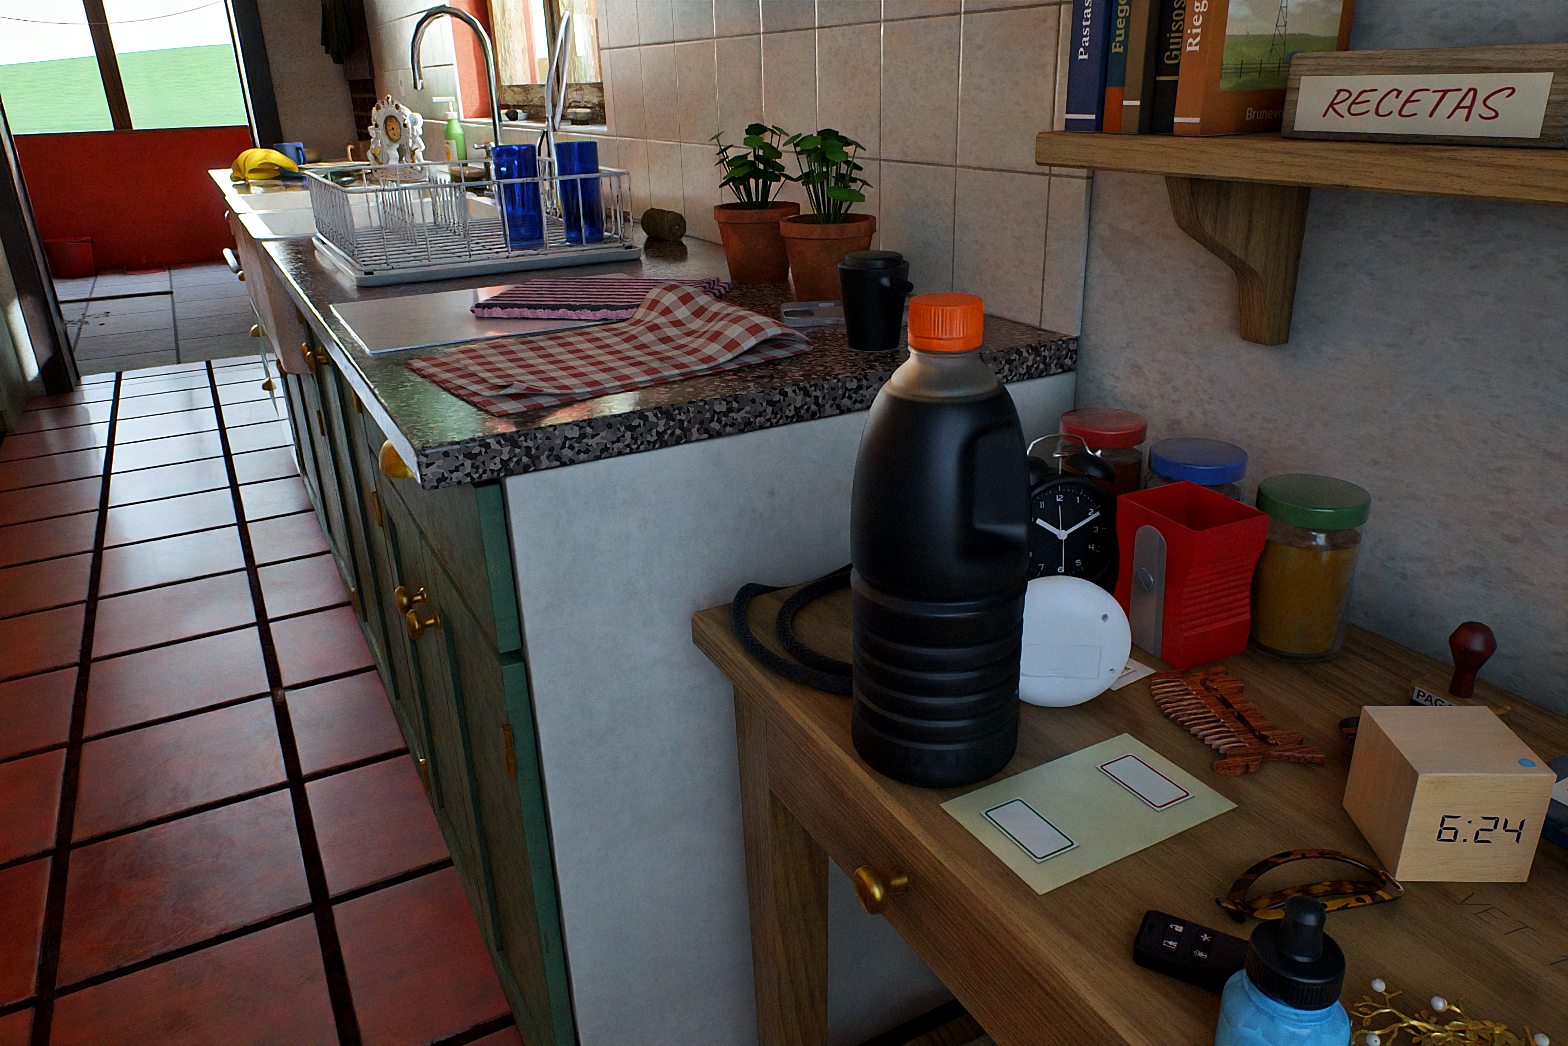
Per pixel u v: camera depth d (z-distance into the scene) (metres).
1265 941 0.450
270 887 1.695
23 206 4.352
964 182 1.169
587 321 1.193
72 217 7.584
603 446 0.868
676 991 1.099
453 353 1.047
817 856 0.945
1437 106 0.598
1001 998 0.634
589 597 0.907
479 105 3.068
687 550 0.937
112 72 7.460
